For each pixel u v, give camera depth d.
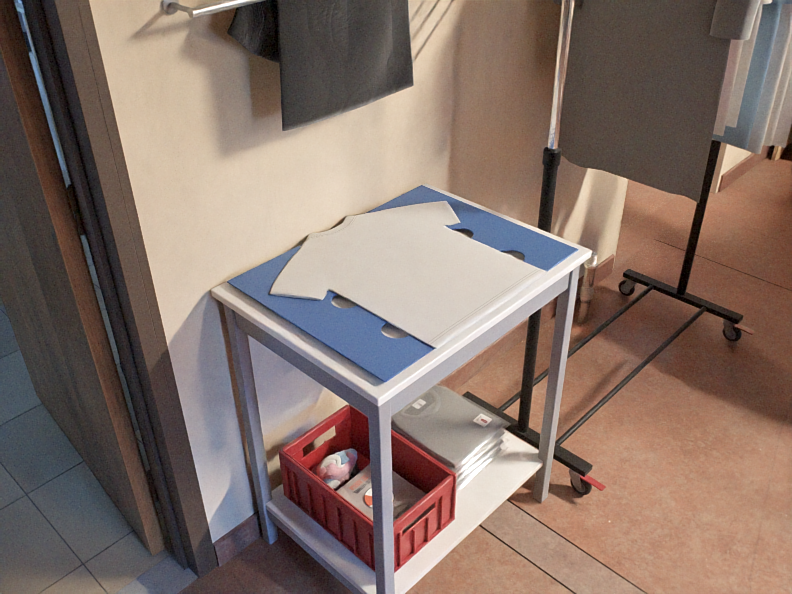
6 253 1.950
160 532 1.982
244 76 1.468
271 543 2.028
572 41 1.968
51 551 2.032
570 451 2.286
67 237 1.480
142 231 1.437
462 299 1.521
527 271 1.600
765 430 2.341
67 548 2.038
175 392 1.645
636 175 1.979
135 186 1.390
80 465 2.281
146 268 1.469
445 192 1.934
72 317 1.634
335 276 1.601
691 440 2.313
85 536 2.069
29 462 2.296
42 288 1.764
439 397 2.097
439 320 1.465
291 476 1.887
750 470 2.211
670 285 2.992
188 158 1.448
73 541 2.056
